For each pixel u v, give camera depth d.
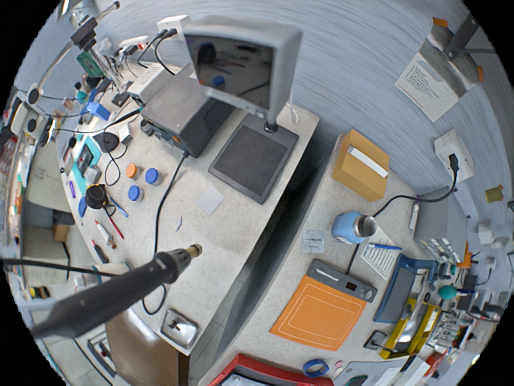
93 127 0.364
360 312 0.257
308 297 0.269
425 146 0.220
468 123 0.088
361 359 0.218
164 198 0.308
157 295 0.258
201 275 0.278
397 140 0.273
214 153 0.341
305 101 0.361
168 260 0.151
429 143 0.205
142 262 0.274
